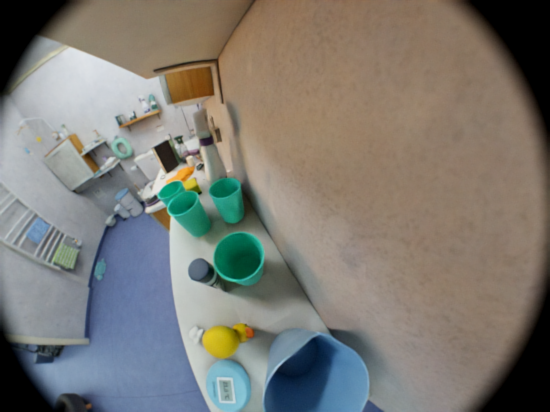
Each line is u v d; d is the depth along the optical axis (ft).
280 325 0.557
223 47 0.386
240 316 0.587
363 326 0.265
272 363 0.250
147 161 4.027
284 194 0.494
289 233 0.591
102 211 4.033
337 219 0.280
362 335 0.272
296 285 0.713
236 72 0.416
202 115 0.590
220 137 1.536
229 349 0.351
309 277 0.549
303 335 0.311
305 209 0.396
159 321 2.272
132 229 4.343
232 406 0.210
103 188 3.563
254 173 0.752
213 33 0.240
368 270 0.226
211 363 0.389
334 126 0.192
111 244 3.654
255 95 0.378
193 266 0.462
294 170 0.372
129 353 1.339
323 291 0.460
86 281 2.034
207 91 0.958
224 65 0.496
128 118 2.754
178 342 2.012
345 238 0.273
